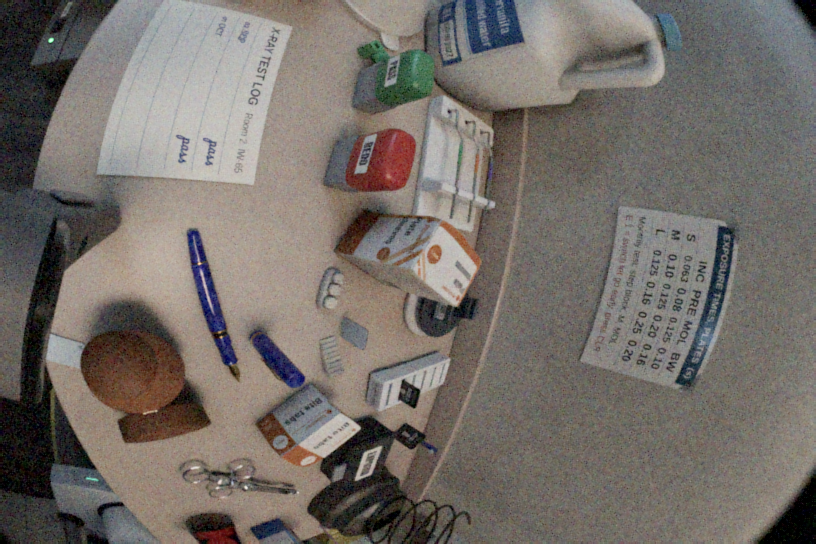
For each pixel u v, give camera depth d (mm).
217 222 166
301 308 219
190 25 113
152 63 108
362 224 226
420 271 174
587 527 162
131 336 107
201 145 148
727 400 111
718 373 132
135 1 77
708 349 149
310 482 254
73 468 225
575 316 275
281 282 204
